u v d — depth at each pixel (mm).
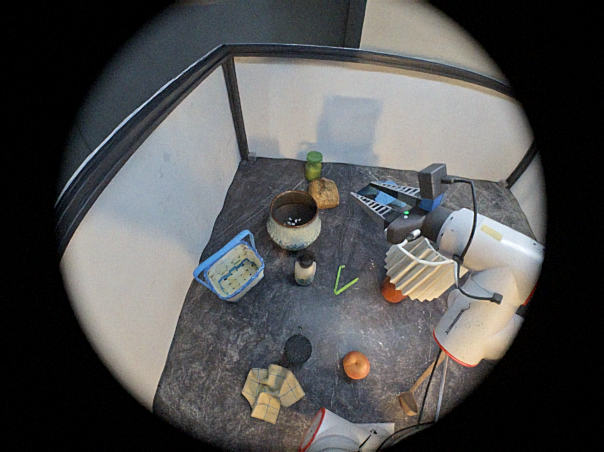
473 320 244
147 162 512
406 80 848
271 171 1177
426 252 477
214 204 935
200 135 751
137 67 1670
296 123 1073
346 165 1227
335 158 1219
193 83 591
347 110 995
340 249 894
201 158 778
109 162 348
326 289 790
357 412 558
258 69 880
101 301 386
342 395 587
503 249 232
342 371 629
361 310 746
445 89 850
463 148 1067
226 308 736
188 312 720
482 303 240
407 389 592
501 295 222
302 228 734
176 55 1600
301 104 991
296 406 568
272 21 1388
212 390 581
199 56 1607
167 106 501
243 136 1100
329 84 902
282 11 1332
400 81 854
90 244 362
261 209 1012
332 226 964
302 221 946
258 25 1414
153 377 554
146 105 457
